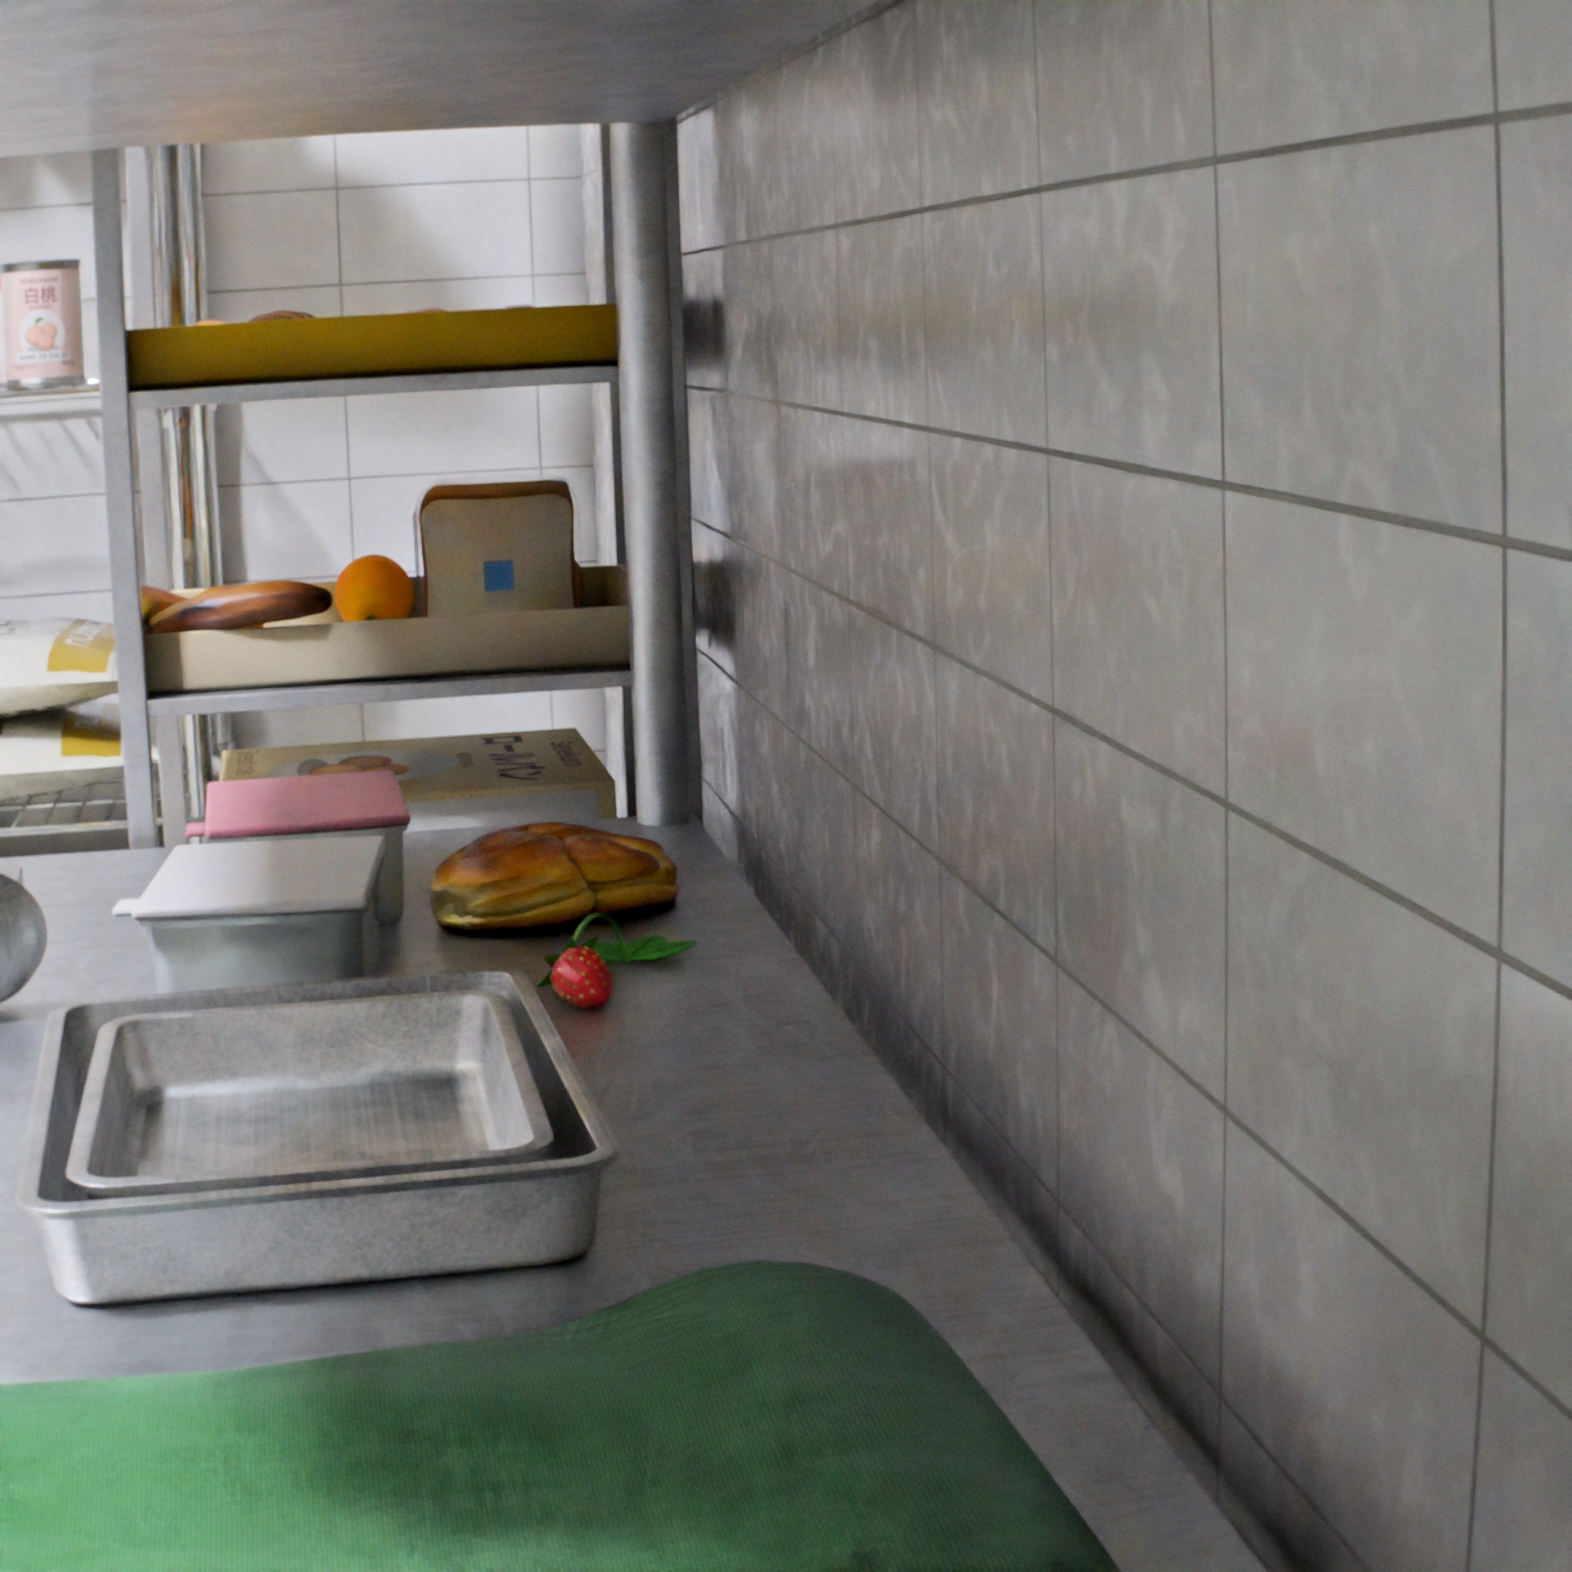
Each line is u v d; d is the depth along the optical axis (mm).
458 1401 784
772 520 1614
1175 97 803
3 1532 716
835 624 1431
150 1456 753
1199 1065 849
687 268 1916
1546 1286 593
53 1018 1193
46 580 2616
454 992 1225
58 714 2376
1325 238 691
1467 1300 640
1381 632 674
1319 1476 751
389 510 2665
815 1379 770
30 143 1384
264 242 2596
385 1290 966
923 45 1133
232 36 949
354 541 2664
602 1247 1006
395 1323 933
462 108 1356
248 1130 1142
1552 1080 586
